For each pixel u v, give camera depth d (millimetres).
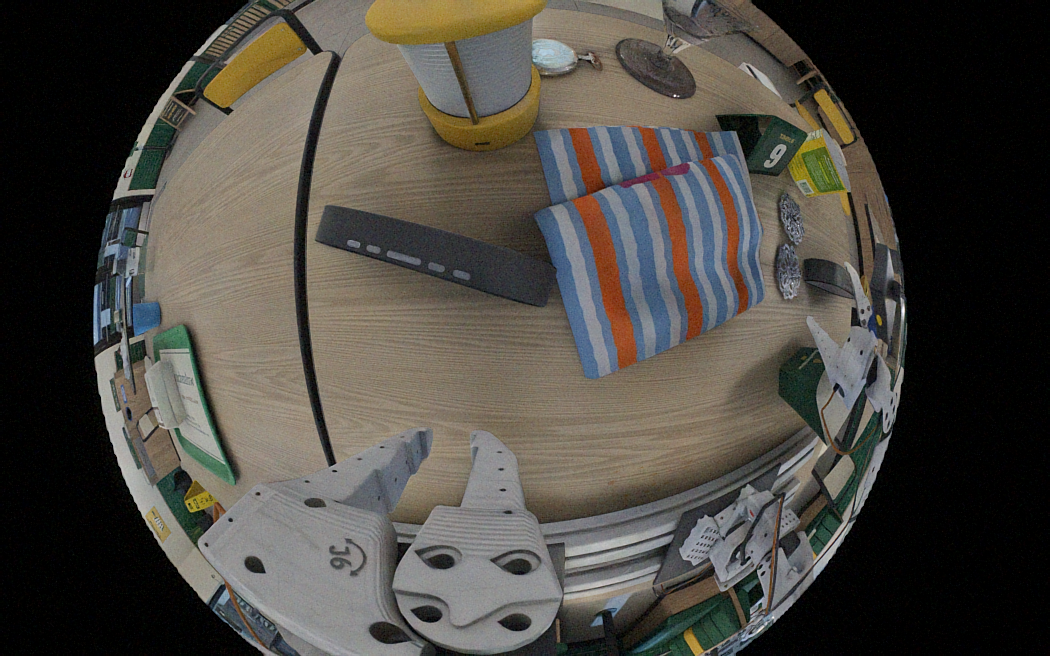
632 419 226
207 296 240
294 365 239
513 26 77
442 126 167
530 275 152
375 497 67
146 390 1045
